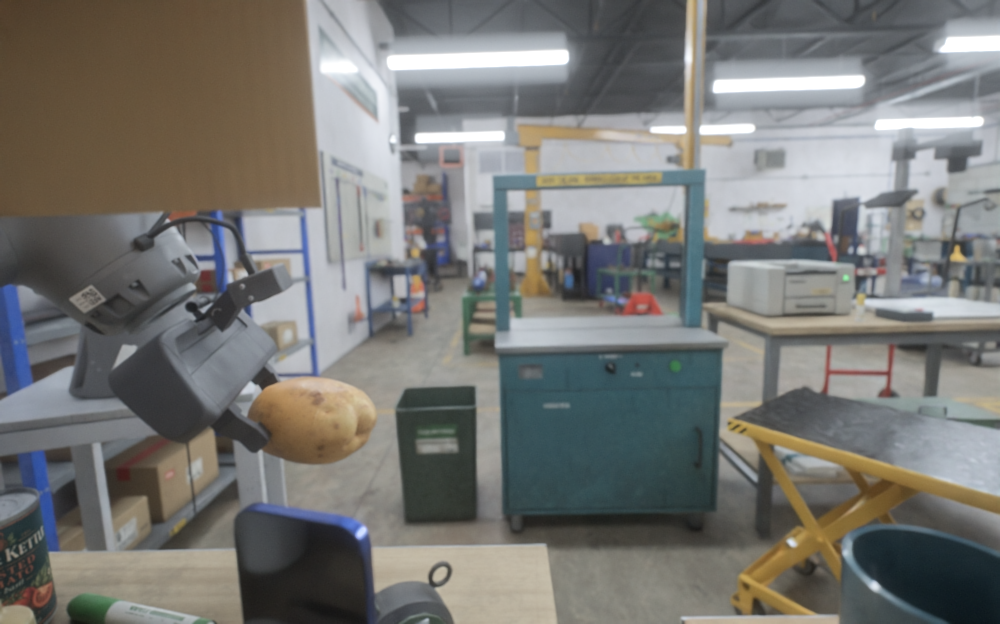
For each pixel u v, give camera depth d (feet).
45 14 0.722
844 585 0.800
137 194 0.760
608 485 6.203
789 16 25.112
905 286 15.588
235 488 7.813
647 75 34.122
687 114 7.454
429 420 6.493
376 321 21.008
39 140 0.750
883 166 46.008
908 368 13.396
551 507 6.255
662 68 32.722
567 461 6.166
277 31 0.722
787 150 45.923
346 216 16.800
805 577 5.488
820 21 25.883
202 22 0.721
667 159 33.959
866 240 46.984
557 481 6.205
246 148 0.748
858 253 18.462
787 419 4.614
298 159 0.749
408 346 17.759
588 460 6.160
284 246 12.282
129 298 1.237
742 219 46.855
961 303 6.727
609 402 6.051
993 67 28.726
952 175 31.131
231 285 1.355
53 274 1.181
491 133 38.632
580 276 30.102
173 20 0.721
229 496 7.572
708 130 38.437
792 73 34.557
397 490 7.619
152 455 6.176
